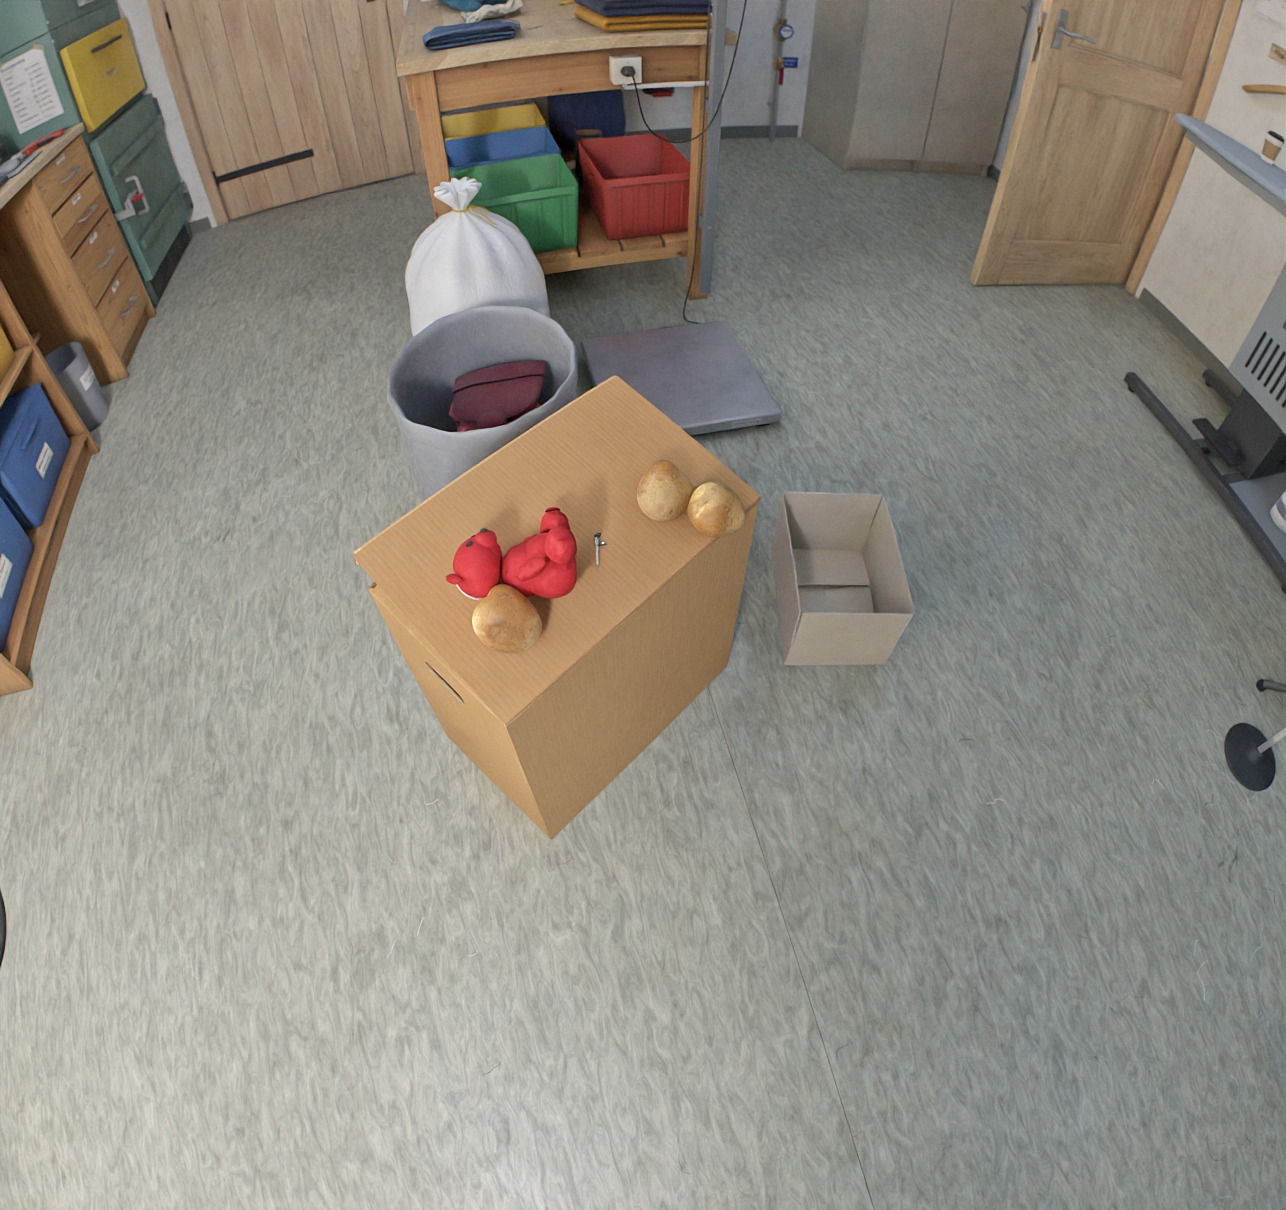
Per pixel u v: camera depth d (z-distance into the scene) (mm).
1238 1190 745
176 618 1544
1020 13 2277
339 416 1937
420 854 1245
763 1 2584
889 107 2683
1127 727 1357
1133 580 1587
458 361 1563
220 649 1494
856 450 1830
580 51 1496
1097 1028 1006
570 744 1051
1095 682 1425
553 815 1188
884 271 2391
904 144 2857
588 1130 970
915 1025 1052
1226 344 2049
